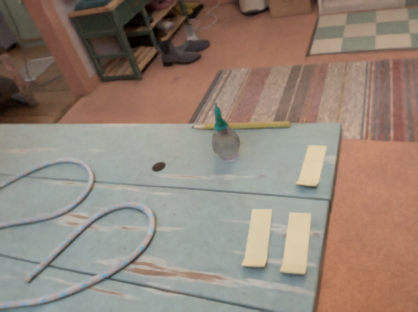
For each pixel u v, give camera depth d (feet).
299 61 7.121
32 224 1.477
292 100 6.196
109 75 8.498
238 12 9.828
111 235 1.323
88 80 8.339
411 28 6.999
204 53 8.477
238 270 1.089
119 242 1.289
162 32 9.292
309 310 0.951
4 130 2.171
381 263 3.726
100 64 8.445
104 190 1.522
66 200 1.536
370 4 7.926
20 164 1.840
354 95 5.872
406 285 3.492
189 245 1.202
